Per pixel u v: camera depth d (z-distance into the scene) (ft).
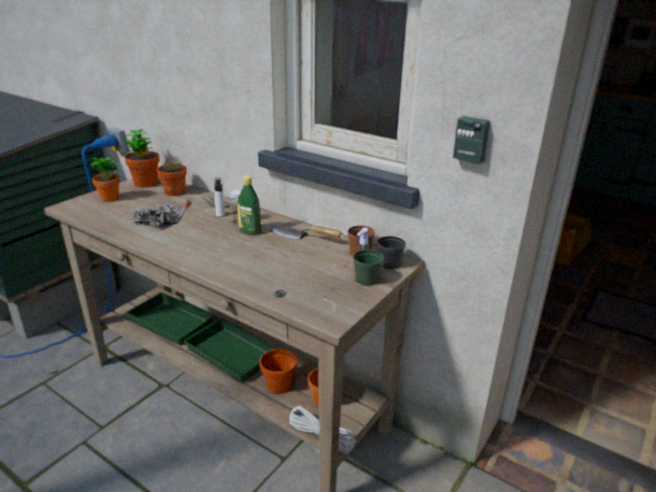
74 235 7.567
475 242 5.921
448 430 7.204
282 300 5.582
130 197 7.868
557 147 5.849
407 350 7.083
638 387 8.605
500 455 7.356
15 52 9.817
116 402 8.067
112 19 7.951
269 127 7.005
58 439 7.431
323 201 6.946
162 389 8.328
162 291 9.323
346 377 7.977
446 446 7.356
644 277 11.634
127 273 10.520
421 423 7.449
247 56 6.762
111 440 7.434
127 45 7.989
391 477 6.993
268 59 6.601
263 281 5.902
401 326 6.700
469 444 7.094
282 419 6.793
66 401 8.075
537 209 5.904
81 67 8.842
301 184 7.048
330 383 5.542
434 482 6.938
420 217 6.191
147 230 6.938
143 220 7.033
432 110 5.613
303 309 5.446
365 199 6.541
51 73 9.431
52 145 8.578
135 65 8.046
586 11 5.159
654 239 13.260
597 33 5.391
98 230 6.911
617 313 10.355
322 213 7.023
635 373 8.888
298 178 7.037
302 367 7.663
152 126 8.356
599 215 14.483
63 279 9.719
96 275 10.162
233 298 5.748
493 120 5.287
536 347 9.453
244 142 7.353
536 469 7.173
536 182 5.472
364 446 7.430
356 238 6.265
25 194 8.499
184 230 6.958
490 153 5.429
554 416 8.010
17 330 9.435
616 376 8.815
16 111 9.419
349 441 6.227
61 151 8.791
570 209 14.779
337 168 6.579
